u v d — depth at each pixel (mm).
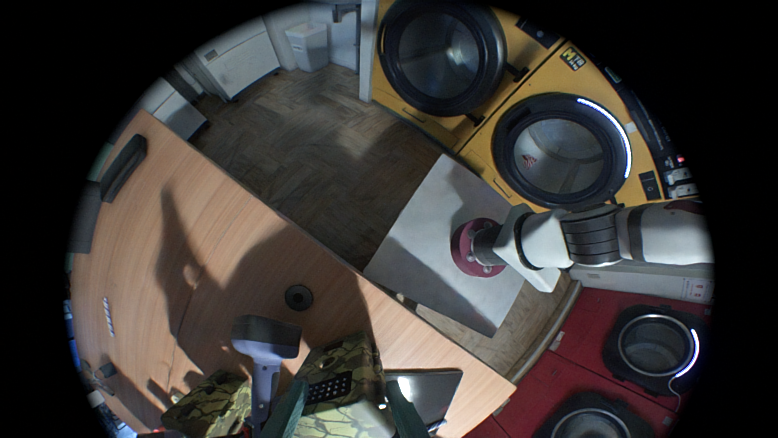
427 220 391
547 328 1283
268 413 139
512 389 334
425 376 271
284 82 659
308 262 227
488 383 313
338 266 234
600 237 113
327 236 947
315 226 927
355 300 244
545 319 1316
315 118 791
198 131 574
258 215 204
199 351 213
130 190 125
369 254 998
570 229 146
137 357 177
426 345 272
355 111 821
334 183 902
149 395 190
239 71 388
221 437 112
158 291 182
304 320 237
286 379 246
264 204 203
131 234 147
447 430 323
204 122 554
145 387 186
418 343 269
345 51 539
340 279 237
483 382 309
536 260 216
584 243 134
